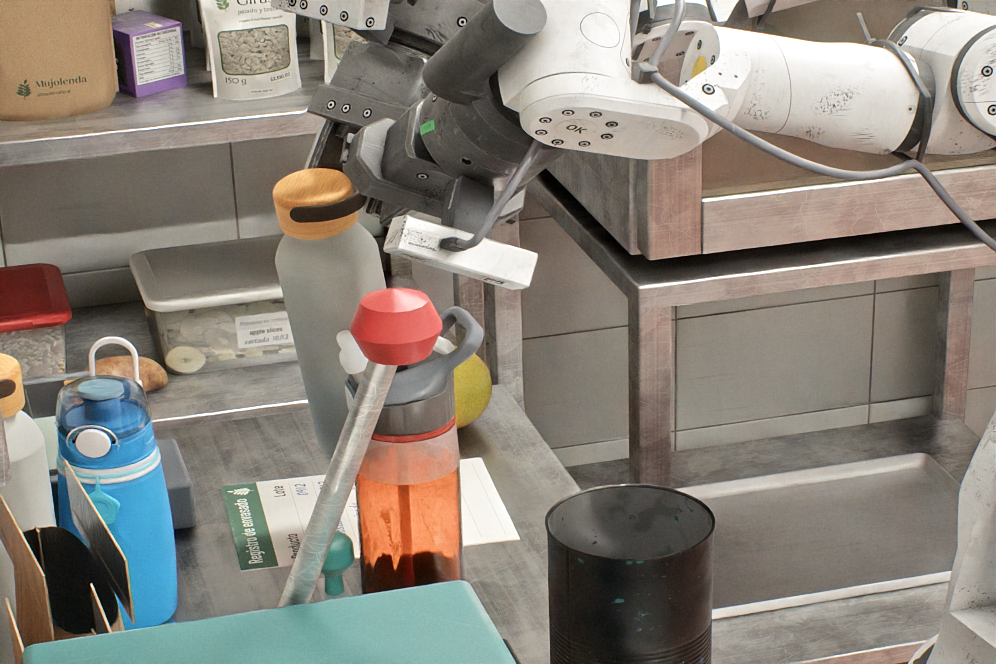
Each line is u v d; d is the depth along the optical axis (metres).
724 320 3.339
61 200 2.998
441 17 1.611
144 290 2.812
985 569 1.943
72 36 2.567
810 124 1.409
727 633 2.881
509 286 1.458
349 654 1.051
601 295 3.268
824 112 1.402
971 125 1.418
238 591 1.724
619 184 2.536
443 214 1.458
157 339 2.936
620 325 3.298
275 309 2.927
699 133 1.371
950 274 3.322
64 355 2.797
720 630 2.888
